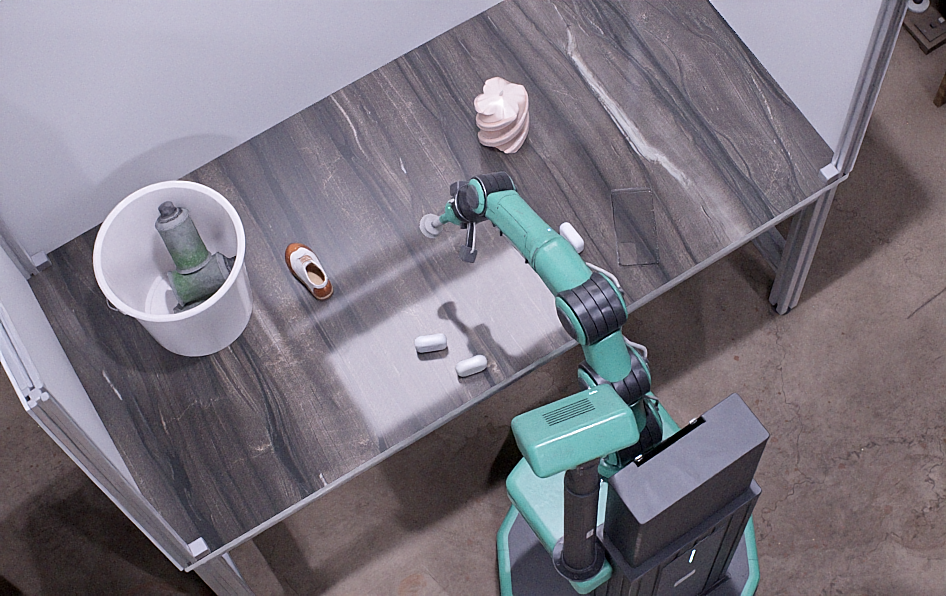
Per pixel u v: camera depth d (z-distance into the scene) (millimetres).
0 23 2483
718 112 3188
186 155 3121
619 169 3144
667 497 2374
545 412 2154
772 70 3199
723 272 3827
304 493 2901
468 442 3680
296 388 2985
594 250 3075
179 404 2980
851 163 3083
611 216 3103
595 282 2405
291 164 3178
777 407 3684
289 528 3612
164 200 2910
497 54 3262
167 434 2957
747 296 3799
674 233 3083
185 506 2899
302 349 3016
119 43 2707
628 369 2491
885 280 3802
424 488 3639
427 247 3092
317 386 2985
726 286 3812
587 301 2389
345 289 3063
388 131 3199
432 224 2864
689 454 2400
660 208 3106
